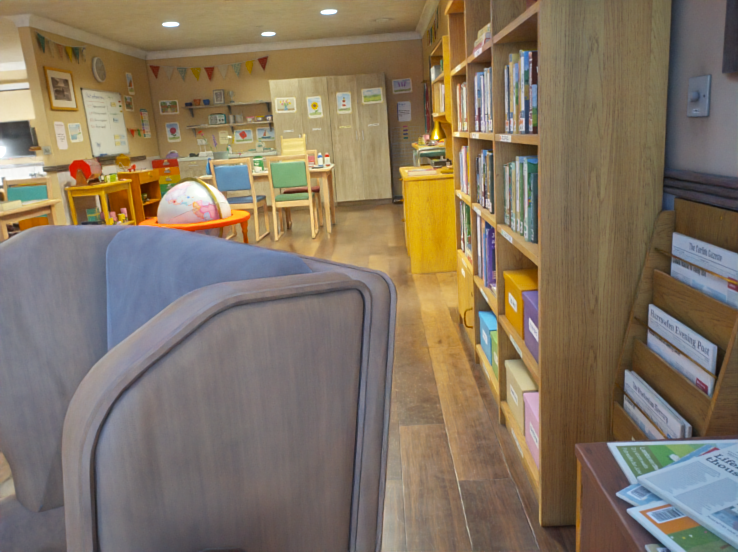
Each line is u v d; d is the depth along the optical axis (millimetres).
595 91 1427
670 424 1277
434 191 4576
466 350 3074
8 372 855
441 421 2359
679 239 1368
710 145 1301
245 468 449
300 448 489
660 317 1391
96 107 7515
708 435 1144
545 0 1381
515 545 1644
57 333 876
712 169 1299
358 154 9004
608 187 1480
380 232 6739
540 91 1430
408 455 2132
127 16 6534
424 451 2151
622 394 1563
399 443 2217
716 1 1244
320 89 8791
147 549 401
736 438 935
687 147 1400
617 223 1501
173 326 408
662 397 1377
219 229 3539
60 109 6650
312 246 6196
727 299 1188
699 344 1221
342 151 8998
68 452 379
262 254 595
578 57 1410
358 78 8745
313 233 6643
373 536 586
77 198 6936
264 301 449
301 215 8614
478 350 2792
